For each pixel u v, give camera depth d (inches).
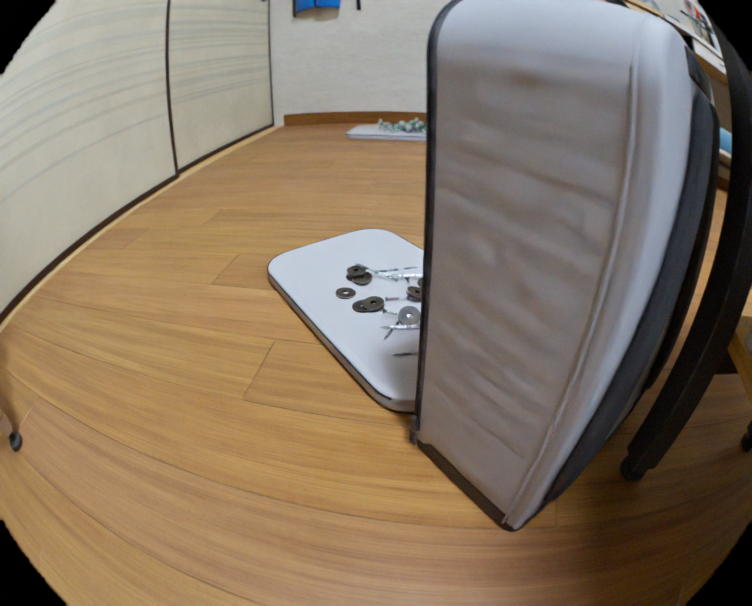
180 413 14.50
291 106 68.66
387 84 63.78
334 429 14.20
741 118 4.49
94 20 20.14
